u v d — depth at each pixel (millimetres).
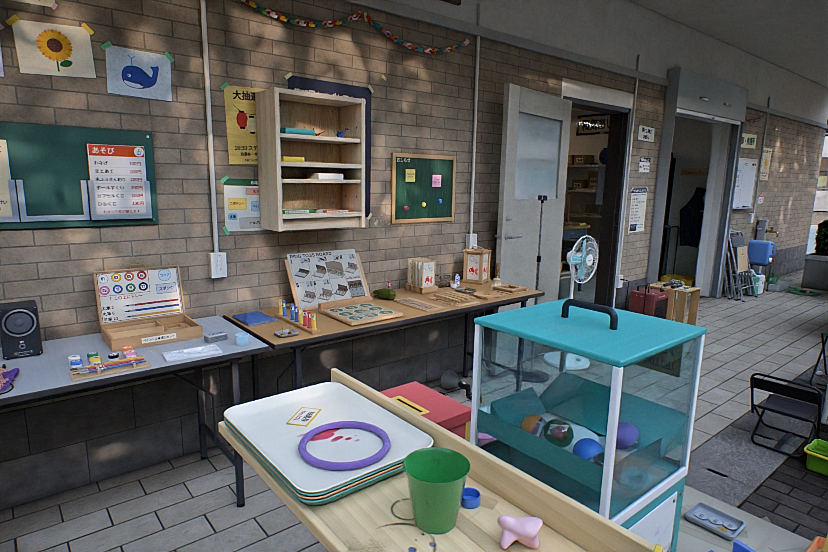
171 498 2258
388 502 733
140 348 2064
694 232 7002
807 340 4736
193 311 2525
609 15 4279
